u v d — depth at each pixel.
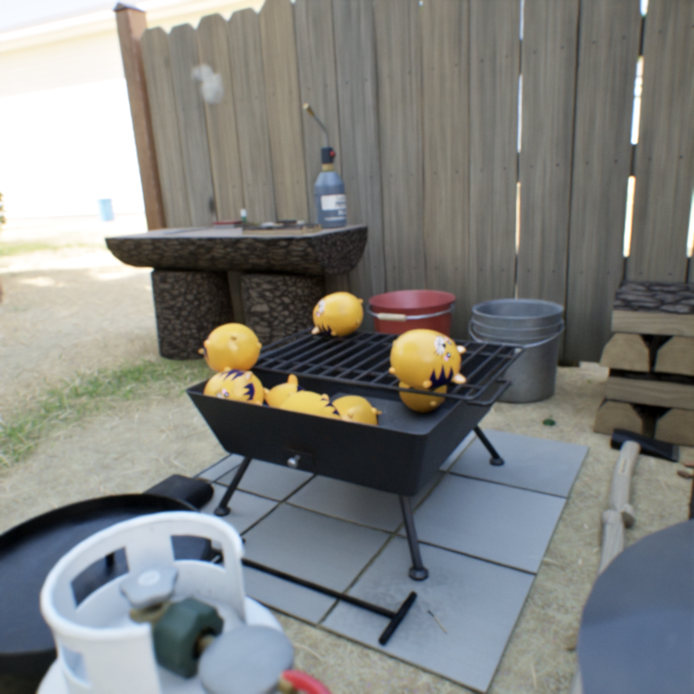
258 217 2.213
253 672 0.382
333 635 0.786
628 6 1.446
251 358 1.042
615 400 1.302
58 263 5.666
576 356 1.737
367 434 0.831
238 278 2.347
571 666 0.713
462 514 1.033
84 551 0.466
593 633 0.426
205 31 2.115
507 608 0.803
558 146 1.613
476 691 0.686
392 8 1.748
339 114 1.928
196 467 1.292
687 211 1.498
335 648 0.763
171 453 1.372
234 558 0.474
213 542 0.995
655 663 0.382
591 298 1.672
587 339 1.707
